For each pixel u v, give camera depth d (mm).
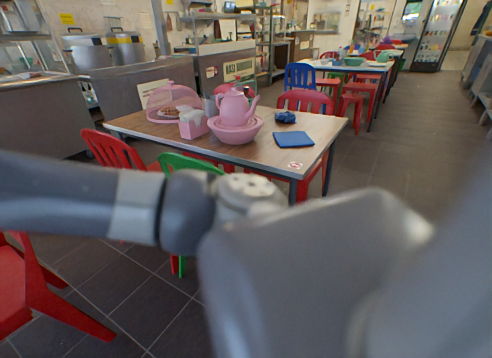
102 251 1568
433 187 2060
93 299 1287
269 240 165
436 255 62
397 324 79
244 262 151
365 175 2256
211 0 6256
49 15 3691
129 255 1534
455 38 10429
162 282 1363
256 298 131
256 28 4932
